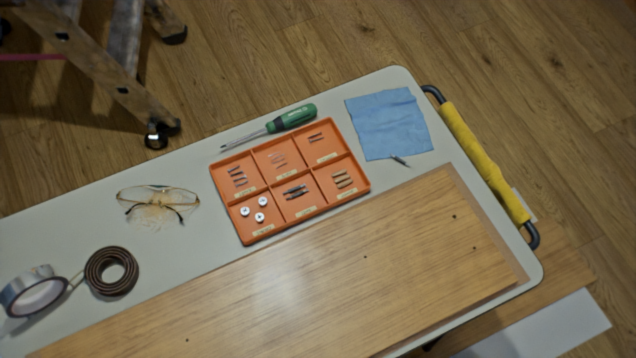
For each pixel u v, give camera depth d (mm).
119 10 1836
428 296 972
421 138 1130
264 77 2089
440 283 983
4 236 1027
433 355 1658
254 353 926
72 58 1588
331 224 1025
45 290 973
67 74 2078
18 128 1977
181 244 1027
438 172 1075
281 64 2116
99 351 923
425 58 2140
